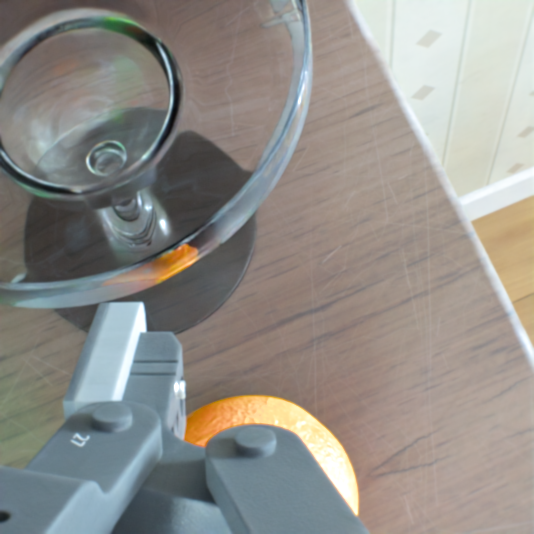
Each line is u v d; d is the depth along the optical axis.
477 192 1.224
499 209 1.290
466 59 0.922
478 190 1.225
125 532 0.136
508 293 1.253
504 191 1.241
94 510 0.118
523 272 1.261
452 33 0.871
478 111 1.030
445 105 0.990
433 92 0.956
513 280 1.258
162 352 0.168
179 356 0.167
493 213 1.289
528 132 1.128
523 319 1.241
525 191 1.271
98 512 0.119
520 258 1.267
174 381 0.159
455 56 0.909
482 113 1.038
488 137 1.098
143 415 0.139
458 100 0.991
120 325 0.168
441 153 1.088
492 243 1.276
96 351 0.159
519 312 1.245
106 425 0.135
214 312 0.346
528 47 0.946
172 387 0.157
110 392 0.147
